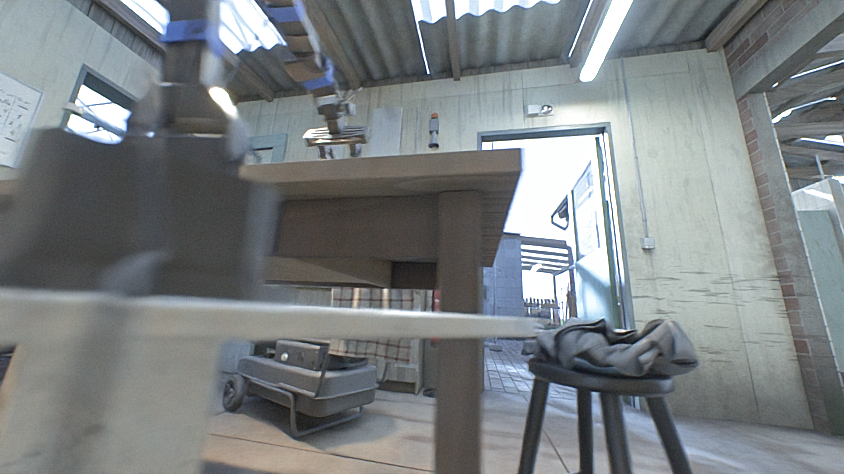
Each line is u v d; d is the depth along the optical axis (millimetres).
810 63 3409
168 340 91
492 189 415
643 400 1983
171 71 275
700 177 2232
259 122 3289
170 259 114
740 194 2150
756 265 2029
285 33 504
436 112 2846
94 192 104
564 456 1257
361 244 449
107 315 60
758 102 2198
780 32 1970
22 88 1847
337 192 456
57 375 182
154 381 209
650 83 2480
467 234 403
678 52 2493
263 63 2928
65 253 97
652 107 2430
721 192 2179
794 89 3588
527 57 2788
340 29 2551
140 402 203
